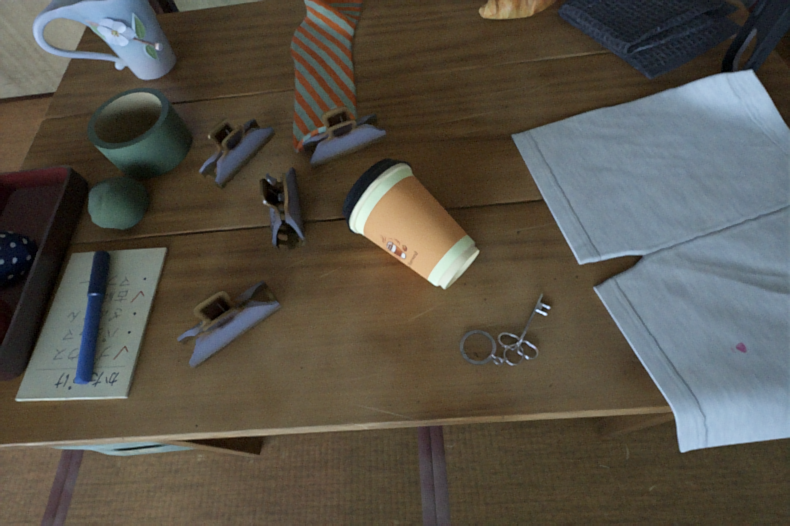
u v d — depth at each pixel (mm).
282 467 986
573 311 369
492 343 360
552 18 550
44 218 479
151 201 479
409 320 381
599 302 370
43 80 1667
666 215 398
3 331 401
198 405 366
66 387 383
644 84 481
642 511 875
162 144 472
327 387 362
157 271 430
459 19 569
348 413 350
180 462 1015
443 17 575
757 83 419
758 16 439
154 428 361
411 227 356
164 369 385
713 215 393
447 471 946
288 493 960
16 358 389
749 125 435
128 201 443
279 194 423
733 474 887
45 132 553
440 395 349
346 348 376
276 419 354
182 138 496
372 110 508
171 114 477
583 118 463
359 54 558
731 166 415
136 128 526
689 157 425
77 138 541
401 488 940
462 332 371
